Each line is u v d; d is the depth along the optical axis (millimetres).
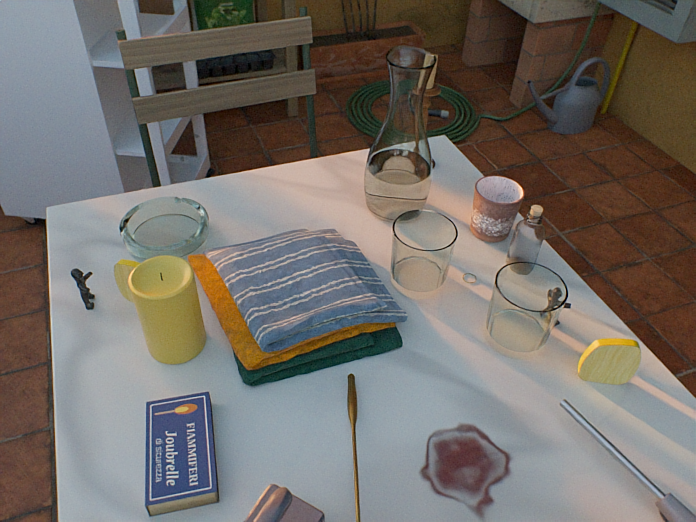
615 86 2663
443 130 2546
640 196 2254
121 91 1814
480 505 585
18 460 1391
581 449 634
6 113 1672
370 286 767
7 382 1546
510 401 675
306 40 1308
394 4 2961
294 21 1278
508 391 685
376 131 2501
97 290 779
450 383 691
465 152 2437
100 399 658
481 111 2695
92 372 684
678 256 2008
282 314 695
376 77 2907
